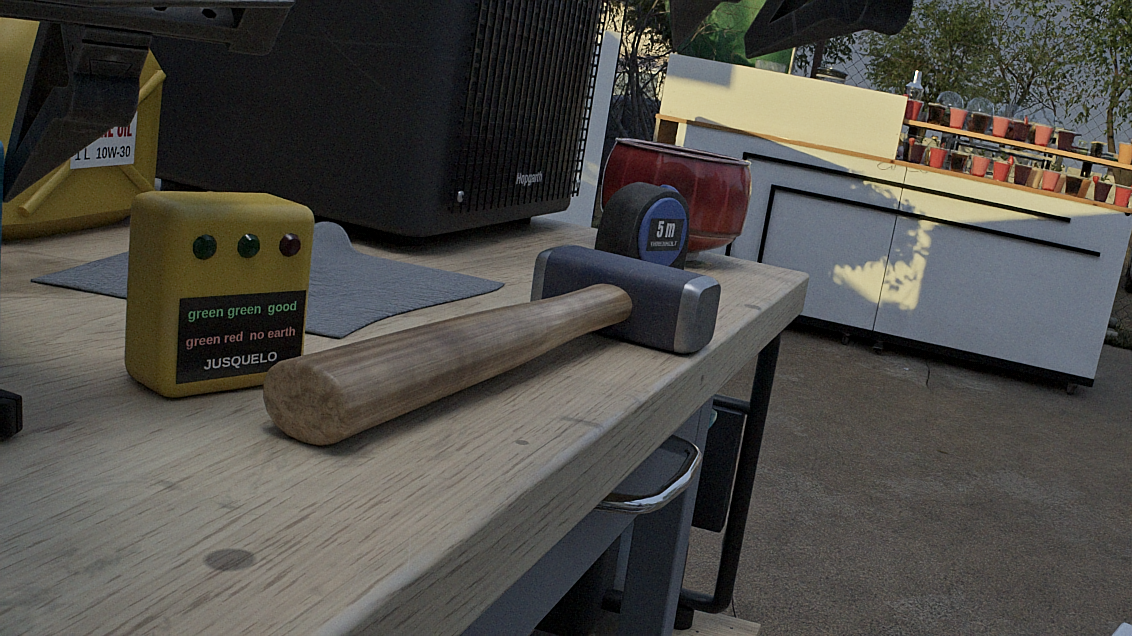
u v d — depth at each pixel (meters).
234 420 0.307
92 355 0.334
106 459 0.259
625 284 0.500
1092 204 4.434
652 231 0.678
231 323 0.320
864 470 3.008
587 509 0.376
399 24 0.588
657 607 0.871
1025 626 2.165
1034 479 3.242
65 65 0.286
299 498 0.264
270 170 0.627
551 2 0.714
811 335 4.841
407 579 0.239
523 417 0.367
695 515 1.552
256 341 0.331
